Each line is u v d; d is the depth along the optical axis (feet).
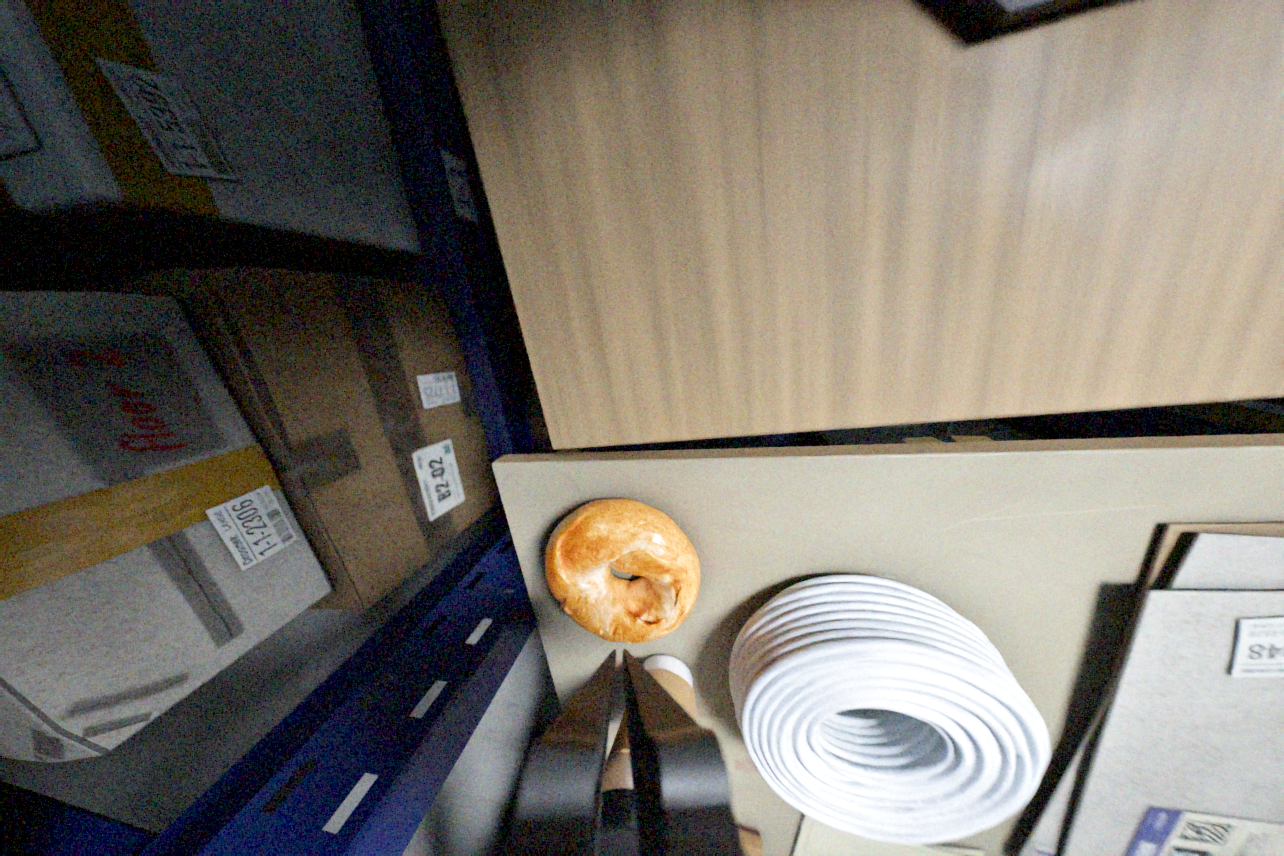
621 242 0.496
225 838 0.549
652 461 0.750
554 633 1.000
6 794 0.861
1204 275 0.389
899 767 0.705
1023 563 0.666
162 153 0.787
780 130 0.419
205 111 0.856
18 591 0.607
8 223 0.797
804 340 0.492
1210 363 0.413
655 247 0.489
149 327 0.773
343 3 1.169
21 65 0.640
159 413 0.770
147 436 0.745
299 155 1.047
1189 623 0.594
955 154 0.396
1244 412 1.744
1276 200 0.359
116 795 1.638
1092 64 0.353
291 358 0.972
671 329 0.523
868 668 0.602
